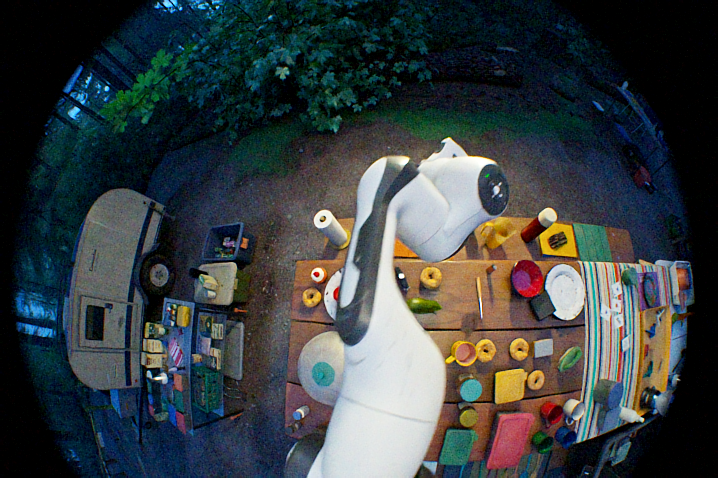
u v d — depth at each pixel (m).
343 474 0.141
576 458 0.551
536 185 1.624
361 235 0.229
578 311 0.635
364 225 0.232
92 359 1.346
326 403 0.805
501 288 0.795
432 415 0.165
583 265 0.678
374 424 0.155
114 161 3.307
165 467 2.121
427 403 0.166
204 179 3.072
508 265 0.804
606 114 1.215
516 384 0.647
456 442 0.658
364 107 2.414
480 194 0.226
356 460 0.143
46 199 2.778
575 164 1.503
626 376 0.456
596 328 0.600
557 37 1.237
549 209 0.793
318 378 0.797
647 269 0.496
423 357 0.183
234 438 1.898
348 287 0.213
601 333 0.583
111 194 1.645
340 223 1.417
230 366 2.067
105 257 1.674
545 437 0.521
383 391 0.168
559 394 0.606
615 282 0.593
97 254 1.548
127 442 2.631
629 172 1.175
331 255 1.383
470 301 0.823
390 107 2.302
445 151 0.332
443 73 2.044
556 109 1.649
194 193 3.071
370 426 0.155
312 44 1.656
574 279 0.674
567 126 1.576
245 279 2.163
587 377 0.565
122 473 2.538
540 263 0.760
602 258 0.847
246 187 2.636
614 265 0.607
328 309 0.961
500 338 0.754
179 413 1.246
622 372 0.476
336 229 1.185
